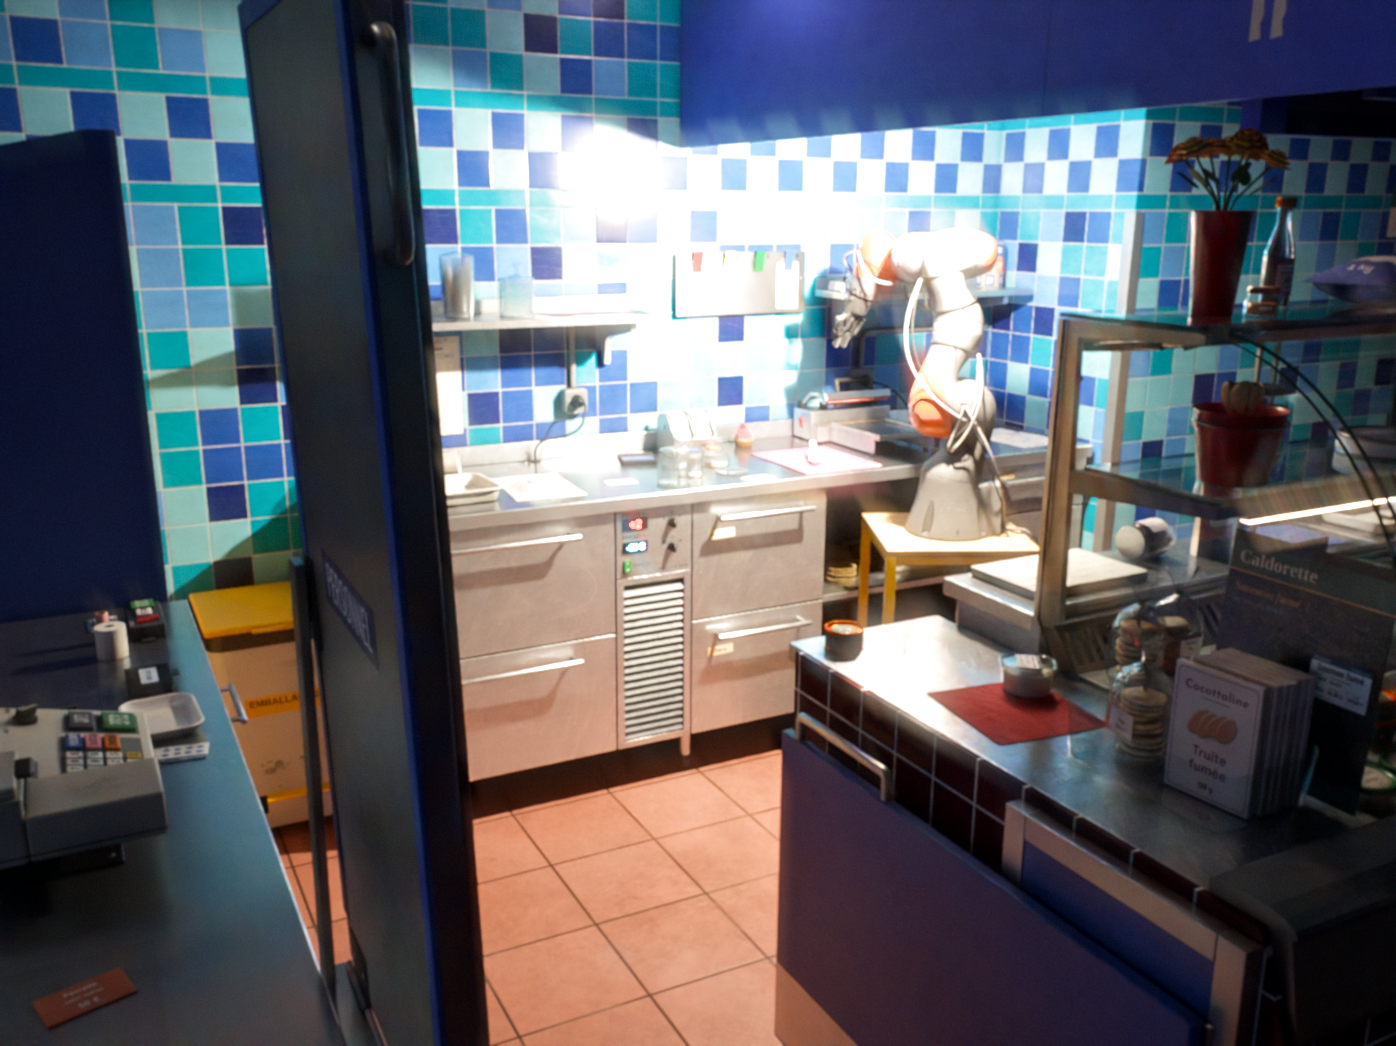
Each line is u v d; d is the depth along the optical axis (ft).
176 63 10.194
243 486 11.215
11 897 4.693
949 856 5.954
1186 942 4.819
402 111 2.361
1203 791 5.578
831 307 13.738
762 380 13.537
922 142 13.794
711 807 11.396
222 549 11.258
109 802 4.671
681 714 11.810
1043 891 5.545
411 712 2.791
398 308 2.569
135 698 6.559
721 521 11.292
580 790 11.710
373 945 3.793
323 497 3.433
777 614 12.028
